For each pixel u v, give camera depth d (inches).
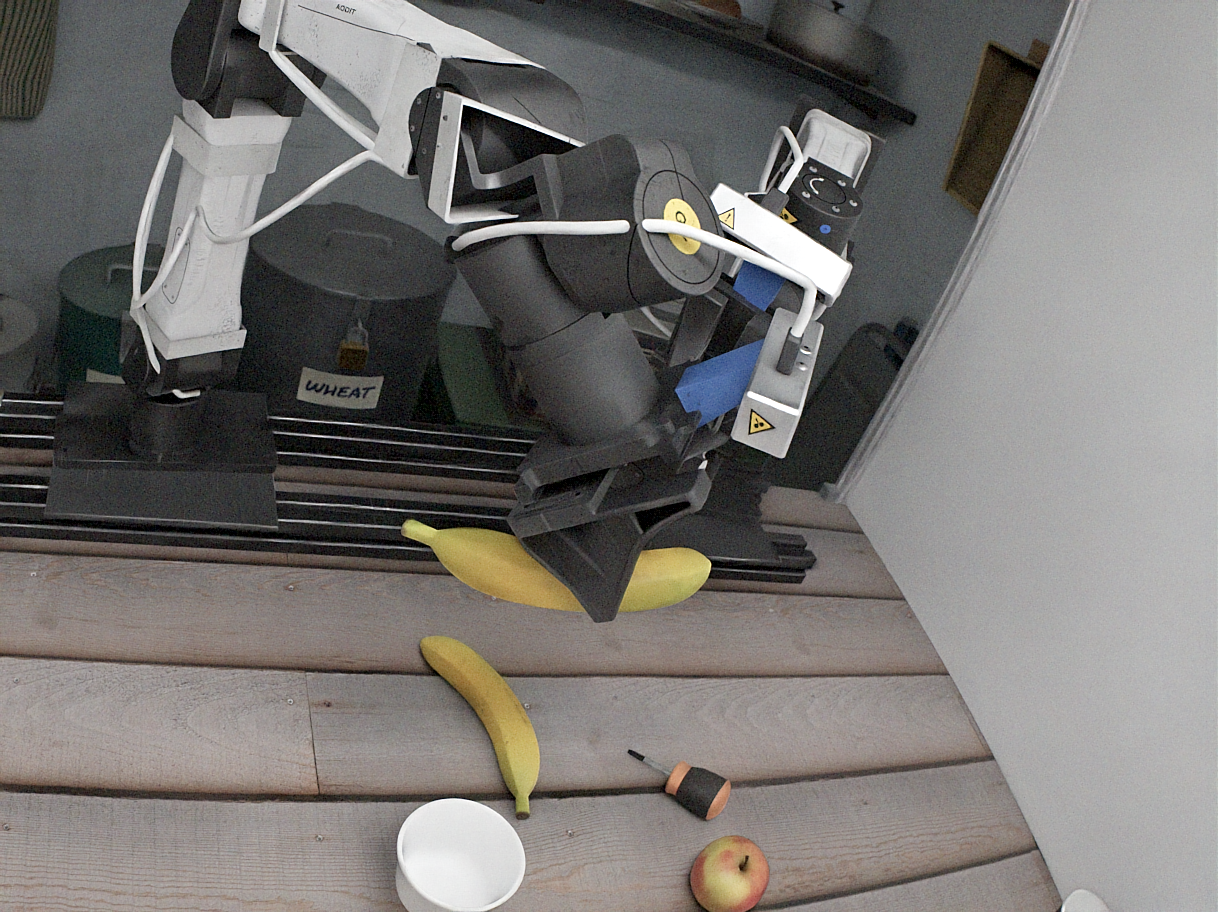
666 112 72.97
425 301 65.12
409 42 15.92
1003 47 46.61
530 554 18.75
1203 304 23.41
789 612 37.80
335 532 33.40
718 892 25.29
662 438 16.41
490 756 29.32
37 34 60.53
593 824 28.18
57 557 31.30
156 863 24.26
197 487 32.55
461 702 30.66
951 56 56.21
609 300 14.90
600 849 27.55
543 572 19.86
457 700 30.68
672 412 16.92
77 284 64.38
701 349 21.33
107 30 63.56
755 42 58.98
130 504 31.24
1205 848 22.44
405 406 72.48
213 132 23.15
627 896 26.49
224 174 24.32
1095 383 29.29
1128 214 26.48
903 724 34.37
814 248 18.66
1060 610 31.19
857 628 38.14
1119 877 26.28
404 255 67.67
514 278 16.05
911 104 61.83
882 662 36.87
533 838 27.40
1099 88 26.56
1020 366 33.42
